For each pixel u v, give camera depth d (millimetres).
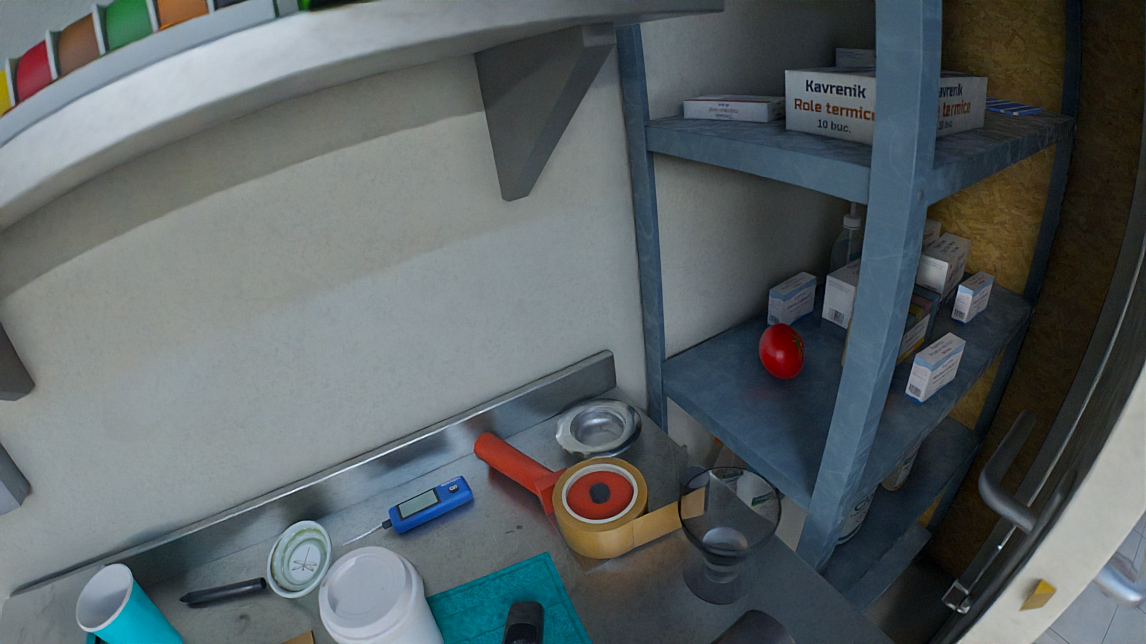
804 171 368
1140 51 357
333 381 532
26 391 330
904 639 977
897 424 557
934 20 232
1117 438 153
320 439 552
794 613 390
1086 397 660
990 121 463
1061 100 551
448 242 534
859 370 382
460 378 613
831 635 362
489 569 488
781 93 671
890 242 315
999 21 593
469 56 459
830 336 741
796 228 809
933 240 835
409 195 492
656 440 617
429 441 605
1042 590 198
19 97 155
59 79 148
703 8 267
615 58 532
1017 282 757
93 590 355
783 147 381
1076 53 475
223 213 406
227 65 171
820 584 408
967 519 1004
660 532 485
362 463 571
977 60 669
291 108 400
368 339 534
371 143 451
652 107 582
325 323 502
